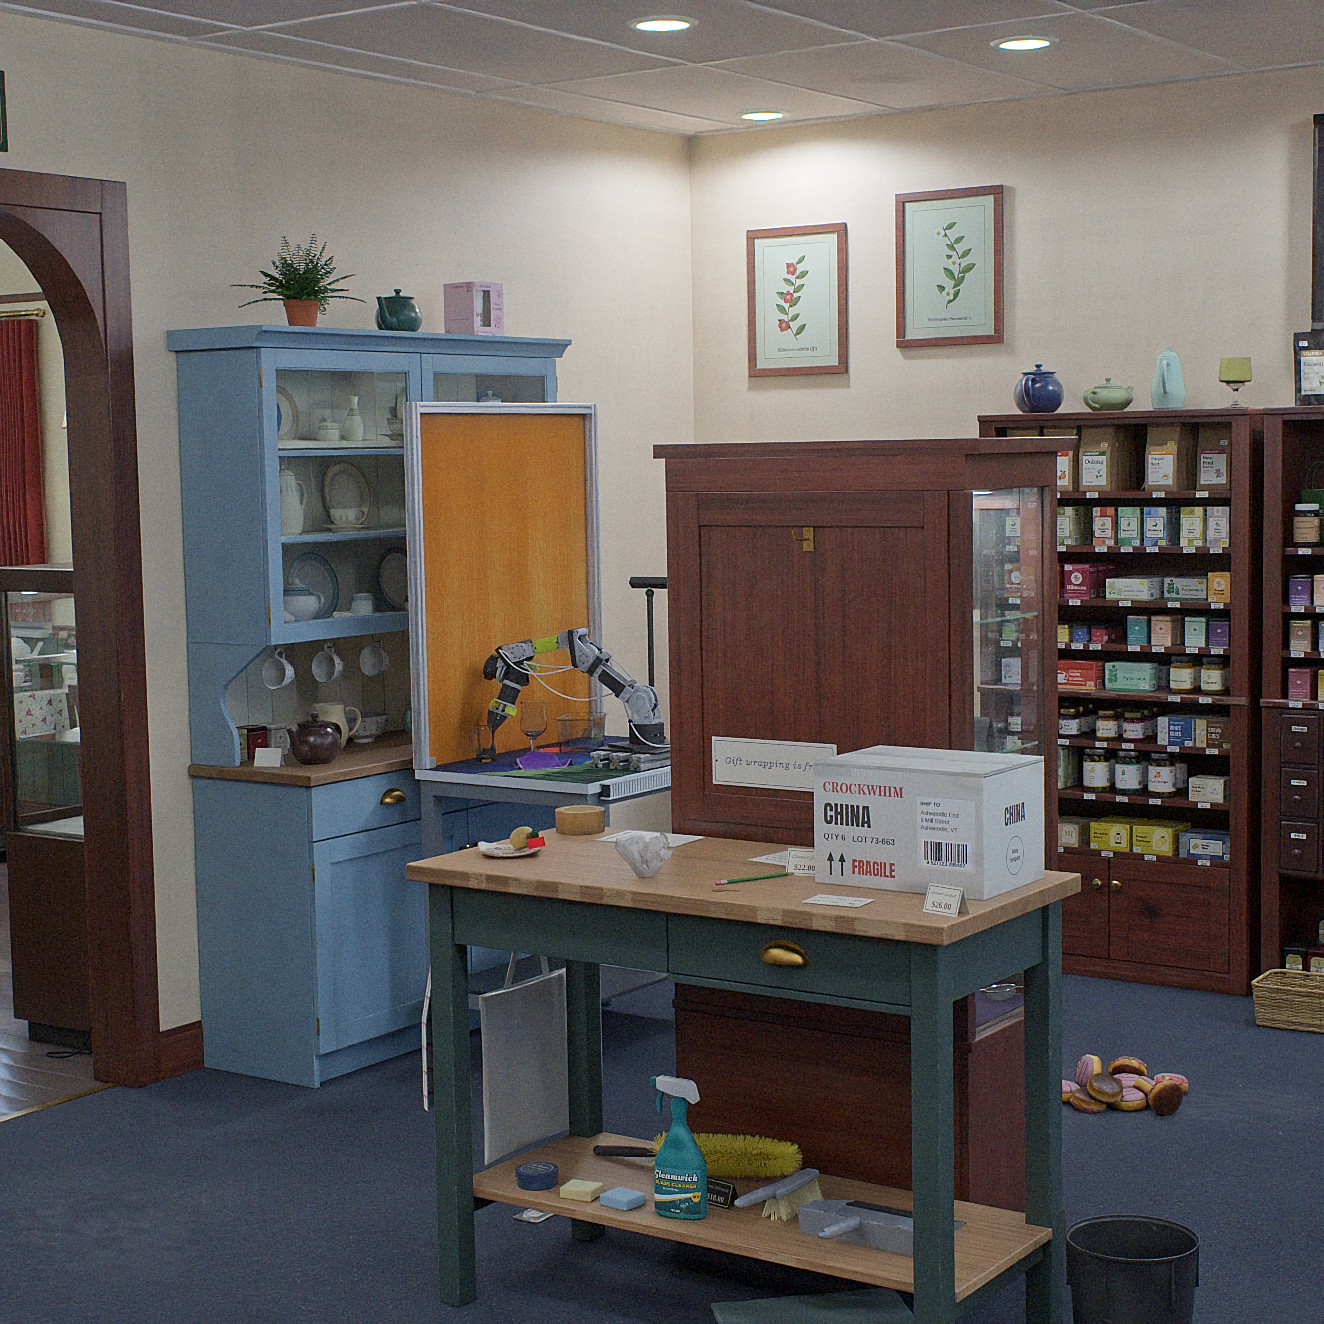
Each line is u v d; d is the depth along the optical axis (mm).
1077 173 7432
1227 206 7159
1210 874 7065
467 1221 4609
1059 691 7278
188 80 6266
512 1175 4698
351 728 6733
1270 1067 6243
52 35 5878
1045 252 7519
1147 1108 5880
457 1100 4568
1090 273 7436
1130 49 6643
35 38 5834
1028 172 7529
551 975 4954
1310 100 6984
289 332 6117
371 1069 6383
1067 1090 5919
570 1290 4680
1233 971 7050
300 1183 5399
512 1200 4575
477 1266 4828
